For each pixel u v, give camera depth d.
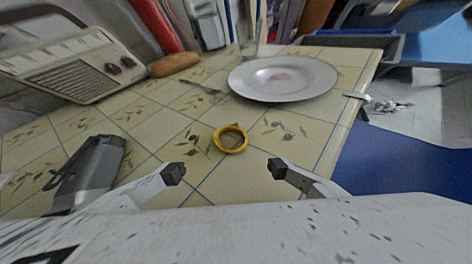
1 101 0.275
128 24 0.356
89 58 0.246
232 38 0.513
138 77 0.331
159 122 0.224
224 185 0.138
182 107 0.242
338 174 0.350
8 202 0.169
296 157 0.145
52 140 0.242
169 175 0.068
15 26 0.240
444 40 0.988
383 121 0.859
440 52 0.903
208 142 0.179
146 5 0.279
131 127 0.228
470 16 1.542
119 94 0.321
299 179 0.066
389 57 0.352
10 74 0.198
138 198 0.058
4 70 0.193
